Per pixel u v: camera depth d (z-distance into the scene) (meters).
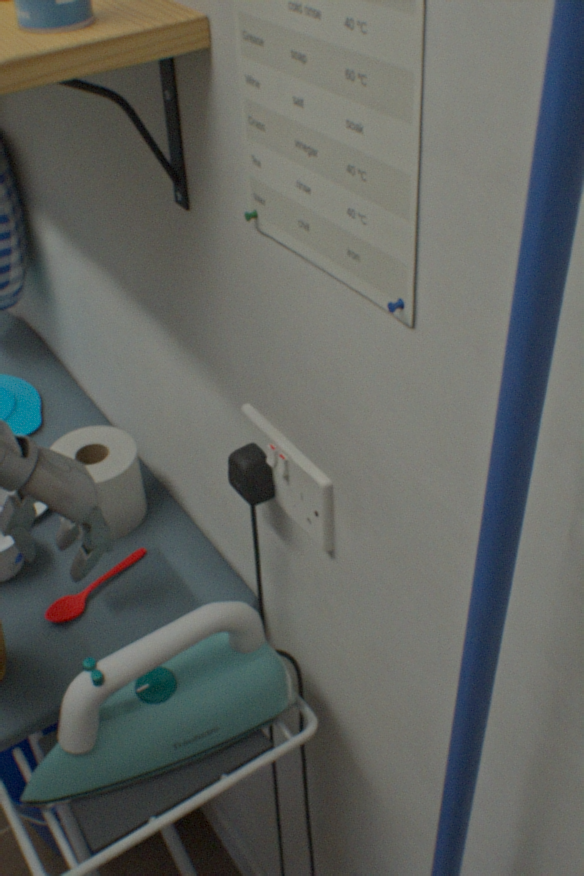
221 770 0.939
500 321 0.557
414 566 0.761
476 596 0.561
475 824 0.845
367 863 1.145
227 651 0.959
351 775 1.075
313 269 0.720
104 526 0.982
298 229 0.712
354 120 0.602
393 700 0.896
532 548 0.615
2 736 0.970
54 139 1.125
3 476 0.907
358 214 0.637
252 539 1.061
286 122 0.671
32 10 0.674
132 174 0.958
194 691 0.924
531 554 0.618
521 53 0.468
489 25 0.478
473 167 0.528
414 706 0.861
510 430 0.477
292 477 0.879
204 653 0.958
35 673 1.028
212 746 0.950
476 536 0.666
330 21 0.585
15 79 0.655
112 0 0.749
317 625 0.991
